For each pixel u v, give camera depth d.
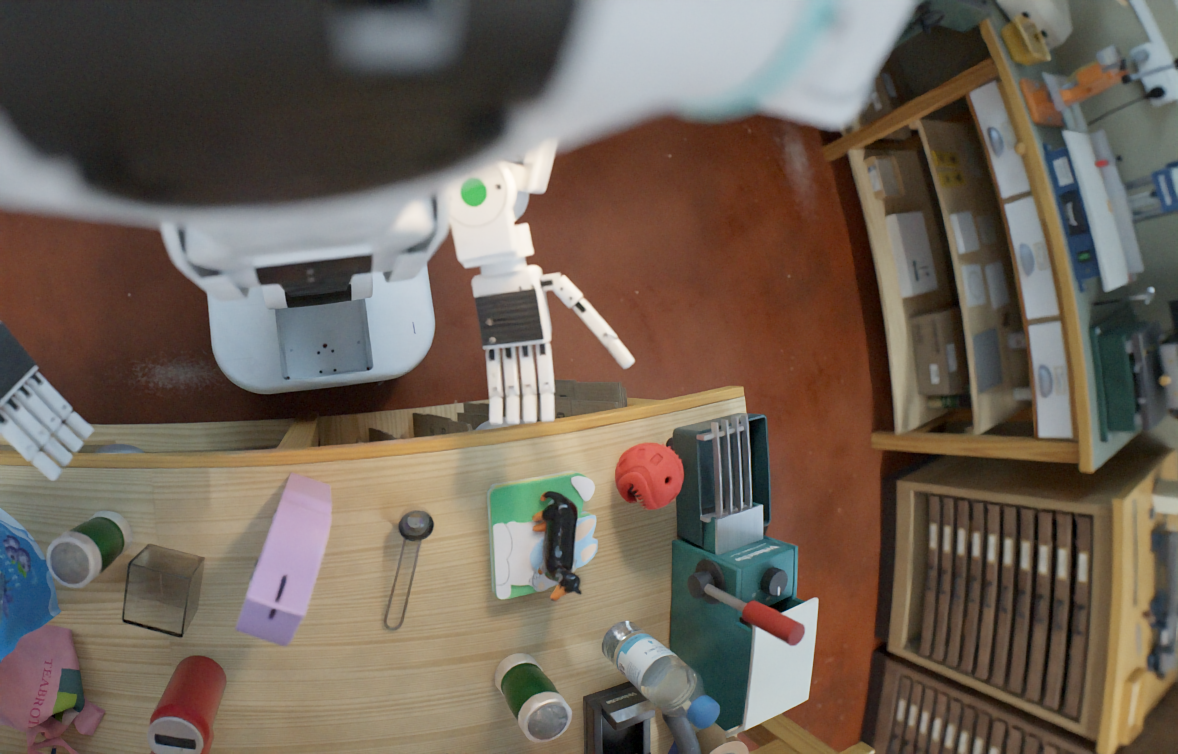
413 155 0.124
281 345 1.257
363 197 0.157
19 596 0.516
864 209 1.510
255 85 0.092
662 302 1.576
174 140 0.104
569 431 0.644
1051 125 0.777
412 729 0.558
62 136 0.096
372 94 0.098
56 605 0.589
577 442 0.640
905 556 1.204
